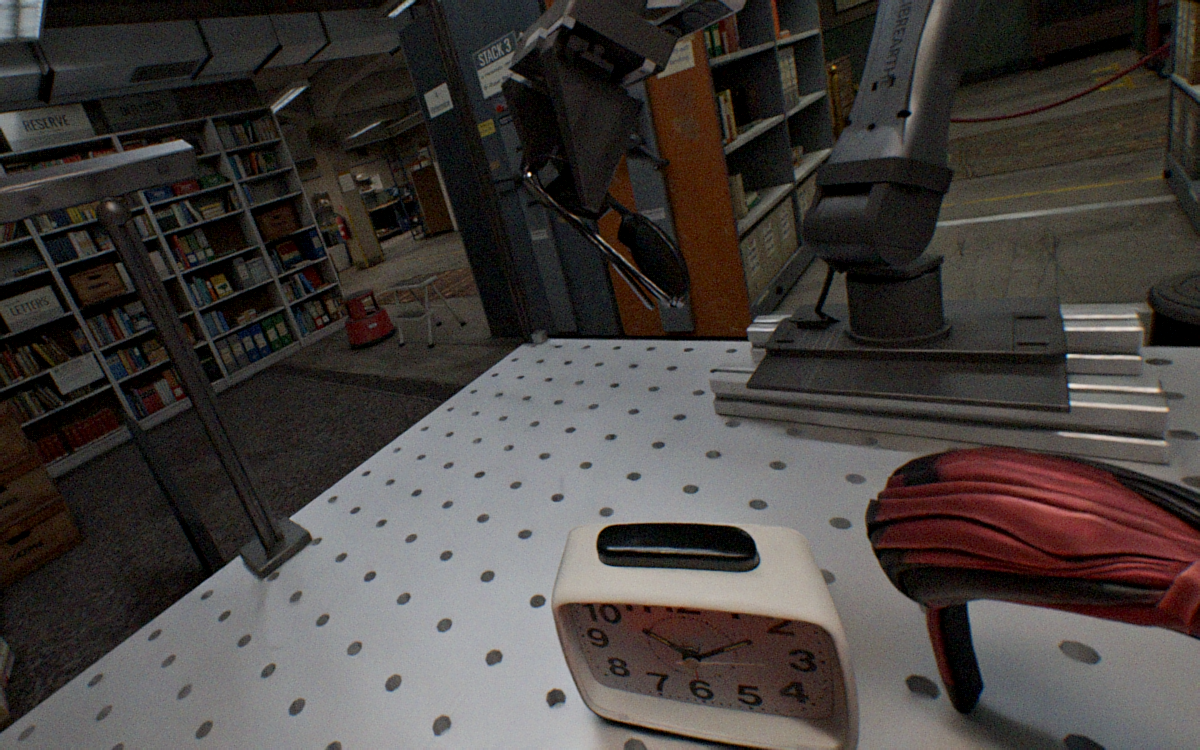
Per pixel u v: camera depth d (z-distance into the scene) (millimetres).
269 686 387
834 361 457
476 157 789
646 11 340
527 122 378
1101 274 1947
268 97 8418
